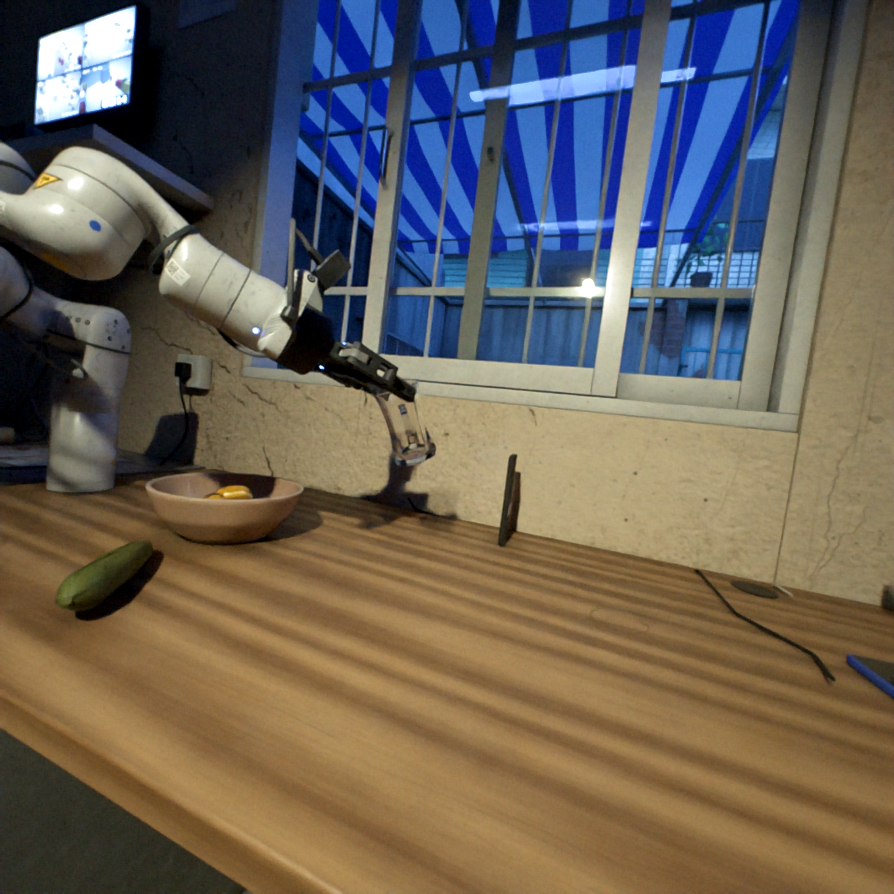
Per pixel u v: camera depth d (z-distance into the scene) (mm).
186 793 201
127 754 218
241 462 1036
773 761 269
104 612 348
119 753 218
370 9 1760
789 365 652
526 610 449
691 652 400
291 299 362
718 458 679
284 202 1065
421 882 175
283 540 579
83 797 476
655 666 367
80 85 1108
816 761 274
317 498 861
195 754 223
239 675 290
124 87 1048
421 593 460
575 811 216
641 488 719
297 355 422
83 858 486
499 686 313
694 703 320
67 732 229
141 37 1038
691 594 559
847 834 222
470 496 828
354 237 1036
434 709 280
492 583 514
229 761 221
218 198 1049
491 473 812
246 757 225
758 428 668
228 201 1038
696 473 690
